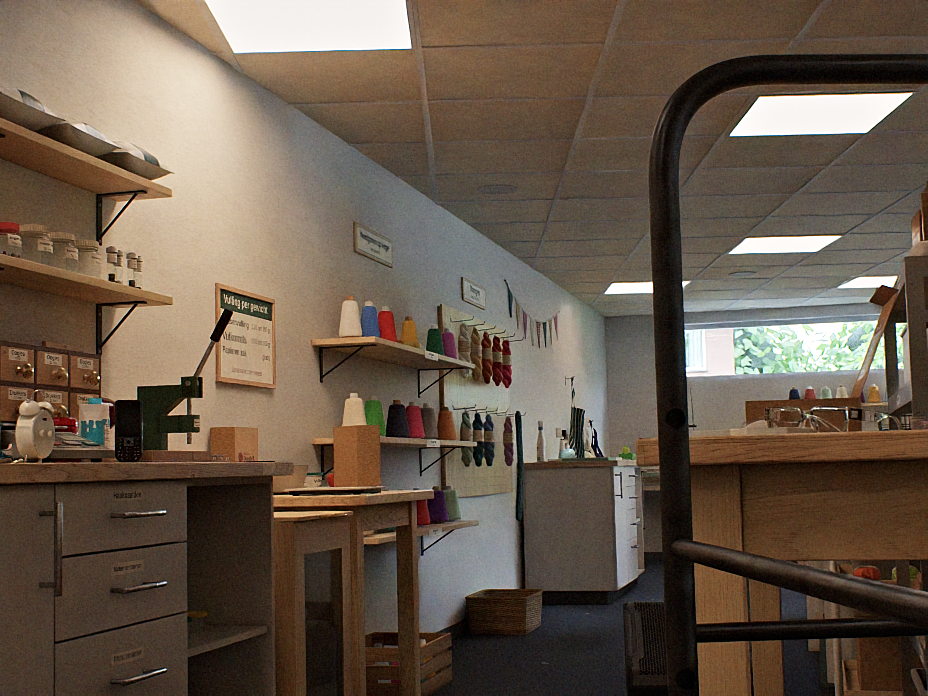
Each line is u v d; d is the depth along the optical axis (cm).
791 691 492.8
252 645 339.5
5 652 224.5
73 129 311.2
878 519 144.6
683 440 123.2
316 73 454.4
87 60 352.9
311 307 503.3
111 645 258.0
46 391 295.7
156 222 386.3
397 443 521.3
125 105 371.7
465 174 614.8
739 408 1182.3
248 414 442.7
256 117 461.0
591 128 537.8
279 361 470.6
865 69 127.7
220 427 410.0
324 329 515.7
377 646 518.8
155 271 384.3
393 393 596.5
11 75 318.4
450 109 504.1
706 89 126.5
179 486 288.7
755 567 94.7
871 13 406.9
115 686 258.7
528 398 877.9
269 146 471.0
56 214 334.8
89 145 319.8
